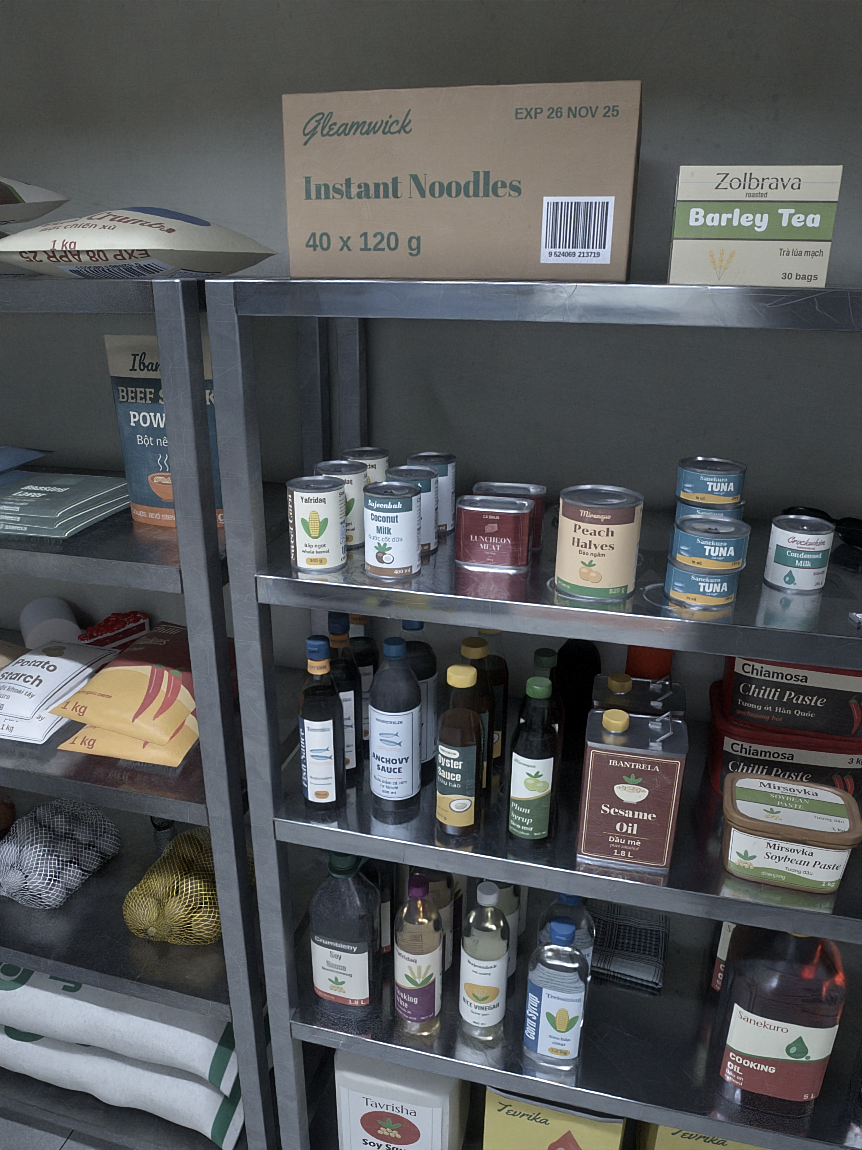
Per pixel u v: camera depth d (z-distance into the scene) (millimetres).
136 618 1657
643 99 1163
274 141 1315
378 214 939
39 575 1152
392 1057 1311
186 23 1285
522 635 1508
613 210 880
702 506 1046
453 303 877
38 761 1325
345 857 1265
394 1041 1310
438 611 1009
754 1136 1176
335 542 1068
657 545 1182
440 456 1236
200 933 1478
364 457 1208
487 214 911
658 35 1131
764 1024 1139
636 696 1164
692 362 1271
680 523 983
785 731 1181
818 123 1119
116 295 973
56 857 1643
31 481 1319
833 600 990
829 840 1013
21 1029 1584
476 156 893
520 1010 1368
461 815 1146
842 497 1282
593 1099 1231
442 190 914
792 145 1136
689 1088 1232
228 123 1323
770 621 930
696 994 1397
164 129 1353
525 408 1362
